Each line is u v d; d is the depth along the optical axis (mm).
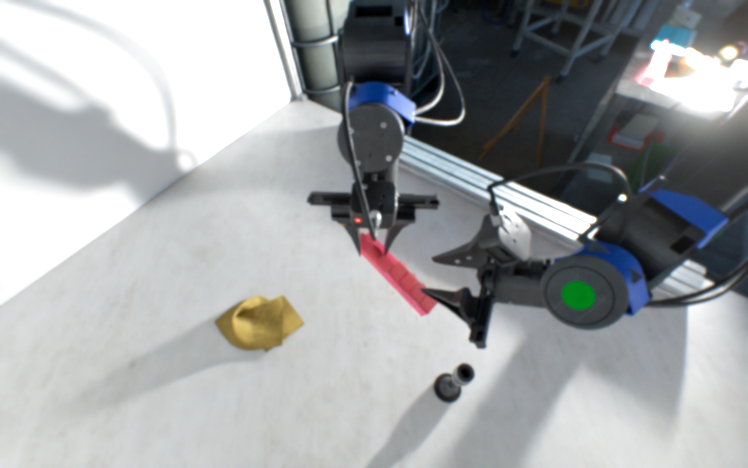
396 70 306
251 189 817
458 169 770
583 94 2134
